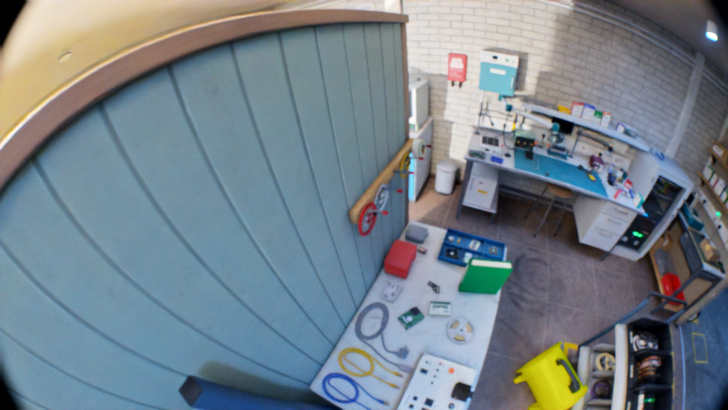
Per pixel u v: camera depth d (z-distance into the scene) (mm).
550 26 1252
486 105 2108
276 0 1877
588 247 1932
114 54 950
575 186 1518
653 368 479
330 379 769
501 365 1348
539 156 1871
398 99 803
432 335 869
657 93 913
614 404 520
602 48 1076
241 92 293
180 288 275
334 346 888
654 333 661
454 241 1211
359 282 939
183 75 204
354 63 512
